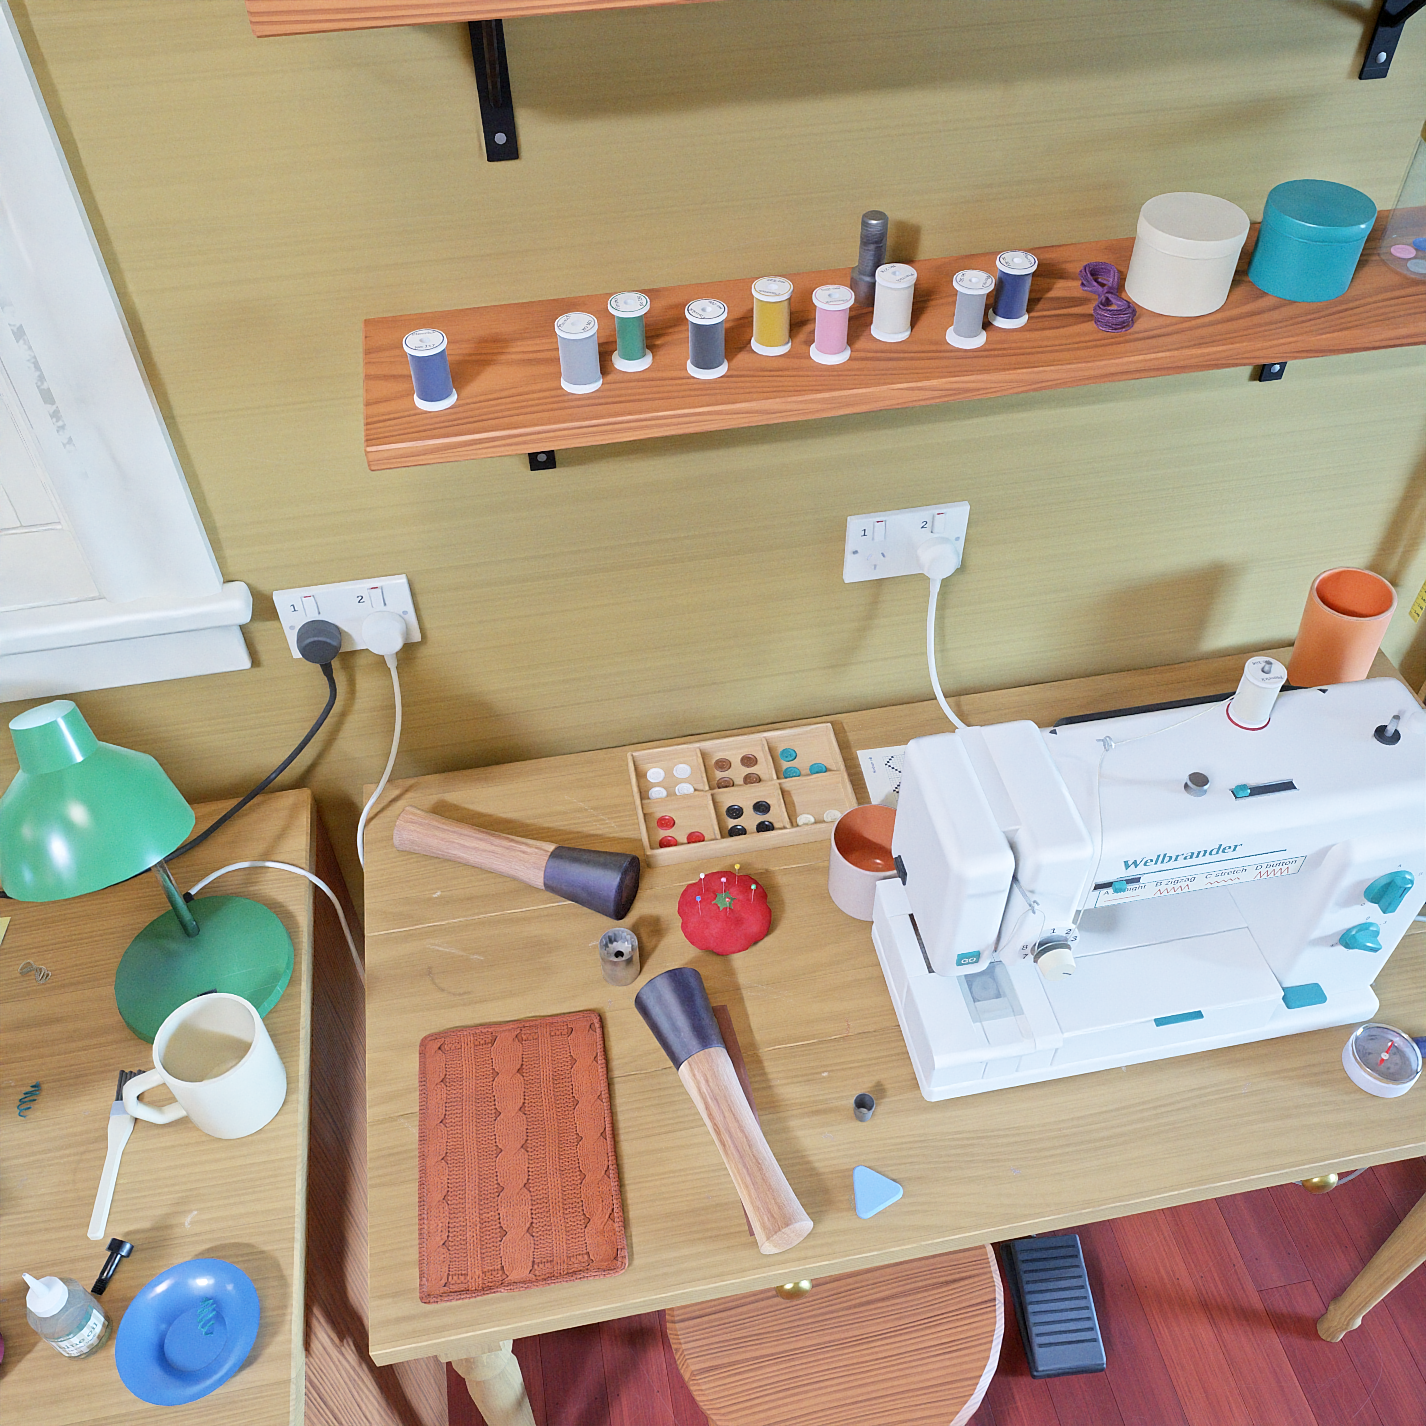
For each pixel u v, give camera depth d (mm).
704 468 1158
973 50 940
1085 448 1224
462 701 1307
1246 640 1468
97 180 891
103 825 827
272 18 660
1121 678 1426
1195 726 988
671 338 972
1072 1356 1616
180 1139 1069
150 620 1120
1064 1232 1758
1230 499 1307
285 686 1248
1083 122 994
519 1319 980
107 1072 1110
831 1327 1224
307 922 1214
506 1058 1118
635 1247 1016
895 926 1109
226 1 829
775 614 1302
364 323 991
